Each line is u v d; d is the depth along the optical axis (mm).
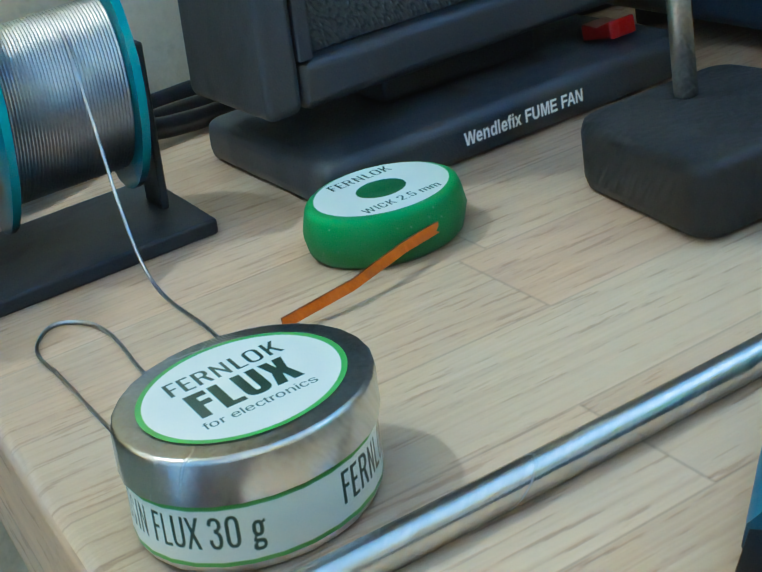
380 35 413
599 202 365
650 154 340
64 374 333
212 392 255
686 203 328
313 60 402
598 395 272
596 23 458
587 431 247
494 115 417
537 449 245
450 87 441
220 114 507
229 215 415
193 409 250
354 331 323
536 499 243
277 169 422
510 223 364
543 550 229
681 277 313
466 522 235
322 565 226
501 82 435
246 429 239
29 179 386
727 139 334
